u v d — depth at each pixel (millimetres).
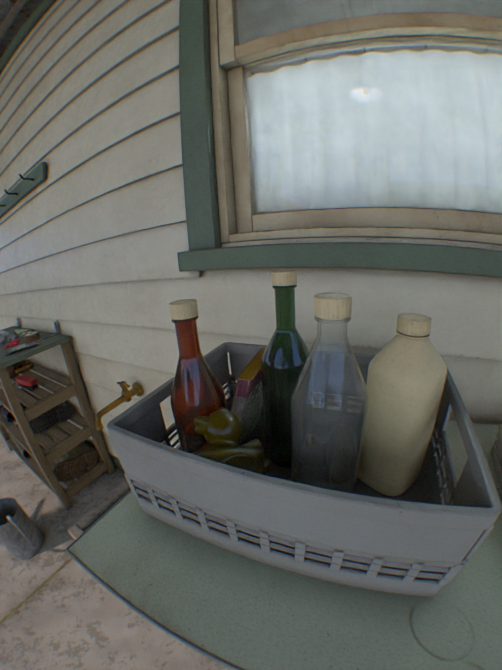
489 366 477
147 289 807
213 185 602
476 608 168
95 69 607
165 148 617
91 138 710
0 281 1429
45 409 995
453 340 492
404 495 336
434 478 326
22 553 737
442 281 477
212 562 281
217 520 263
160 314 806
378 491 347
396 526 176
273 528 230
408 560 183
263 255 572
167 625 199
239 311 688
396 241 499
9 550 718
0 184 1108
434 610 184
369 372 330
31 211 998
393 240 501
